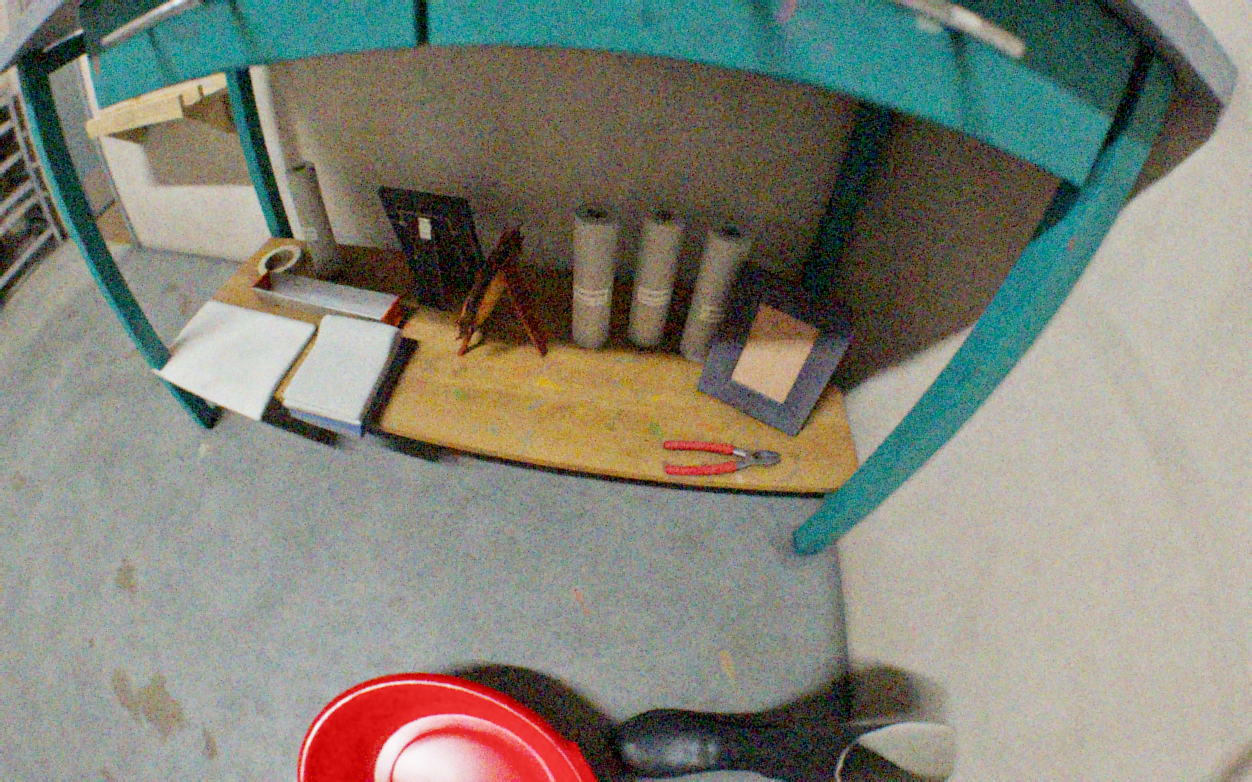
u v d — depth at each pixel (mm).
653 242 647
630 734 441
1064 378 323
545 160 875
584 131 828
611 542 712
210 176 908
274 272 758
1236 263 127
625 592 648
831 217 794
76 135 950
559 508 748
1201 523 125
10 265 812
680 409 700
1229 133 117
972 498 425
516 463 803
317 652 466
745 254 635
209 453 661
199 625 410
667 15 205
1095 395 277
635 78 751
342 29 208
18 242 861
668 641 590
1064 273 277
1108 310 273
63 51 201
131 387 699
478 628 568
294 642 464
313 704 398
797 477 624
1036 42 172
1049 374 345
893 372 673
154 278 1000
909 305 652
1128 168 203
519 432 635
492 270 619
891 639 482
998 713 243
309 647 468
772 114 772
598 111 799
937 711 329
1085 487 264
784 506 789
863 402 757
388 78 757
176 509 546
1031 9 160
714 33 210
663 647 582
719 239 616
